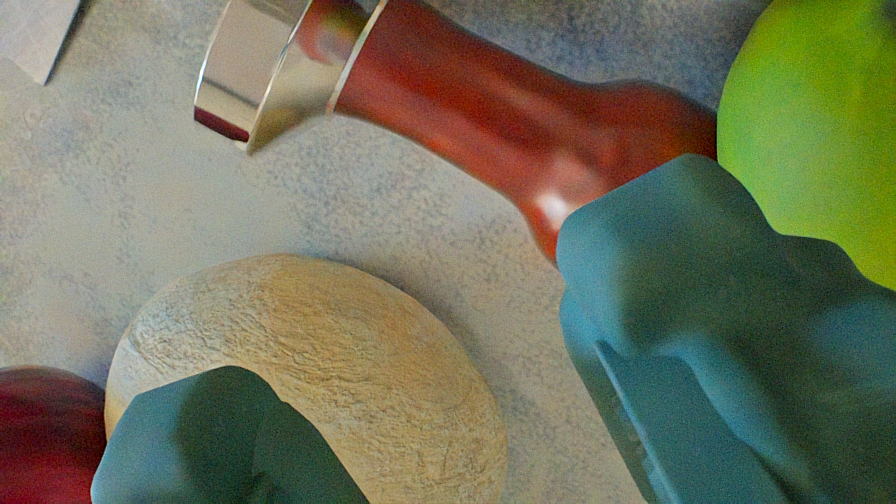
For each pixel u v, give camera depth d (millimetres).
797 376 56
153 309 227
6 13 226
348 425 203
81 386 256
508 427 241
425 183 216
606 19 187
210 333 211
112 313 265
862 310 59
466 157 170
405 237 224
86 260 259
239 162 229
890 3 120
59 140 243
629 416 63
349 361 204
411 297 223
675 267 63
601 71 192
